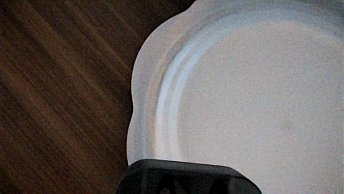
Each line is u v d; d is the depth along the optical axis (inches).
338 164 13.45
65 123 14.00
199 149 13.11
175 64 13.83
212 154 13.13
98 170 13.86
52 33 14.44
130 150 13.29
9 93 13.99
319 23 14.37
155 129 13.57
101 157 13.94
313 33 14.08
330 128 13.62
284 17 14.17
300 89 13.73
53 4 14.61
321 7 15.03
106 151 13.98
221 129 13.28
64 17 14.57
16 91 14.02
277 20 14.02
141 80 13.75
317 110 13.67
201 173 5.07
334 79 13.89
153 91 14.00
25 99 14.01
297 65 13.85
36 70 14.19
